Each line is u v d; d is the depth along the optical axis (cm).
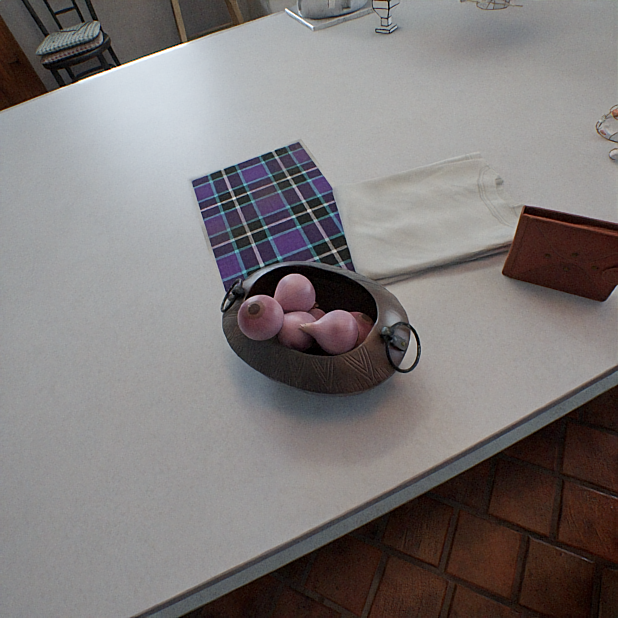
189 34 260.3
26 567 35.2
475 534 92.0
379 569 91.2
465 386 39.4
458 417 37.7
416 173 57.9
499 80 73.2
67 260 60.8
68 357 49.3
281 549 34.9
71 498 38.5
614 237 36.0
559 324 41.7
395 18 99.1
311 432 39.0
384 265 48.2
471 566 88.3
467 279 47.0
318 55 91.9
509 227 49.4
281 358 36.2
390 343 35.9
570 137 60.1
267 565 75.0
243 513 35.5
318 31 101.3
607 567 84.0
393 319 37.1
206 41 110.0
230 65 96.4
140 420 42.5
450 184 56.0
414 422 38.1
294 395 41.6
